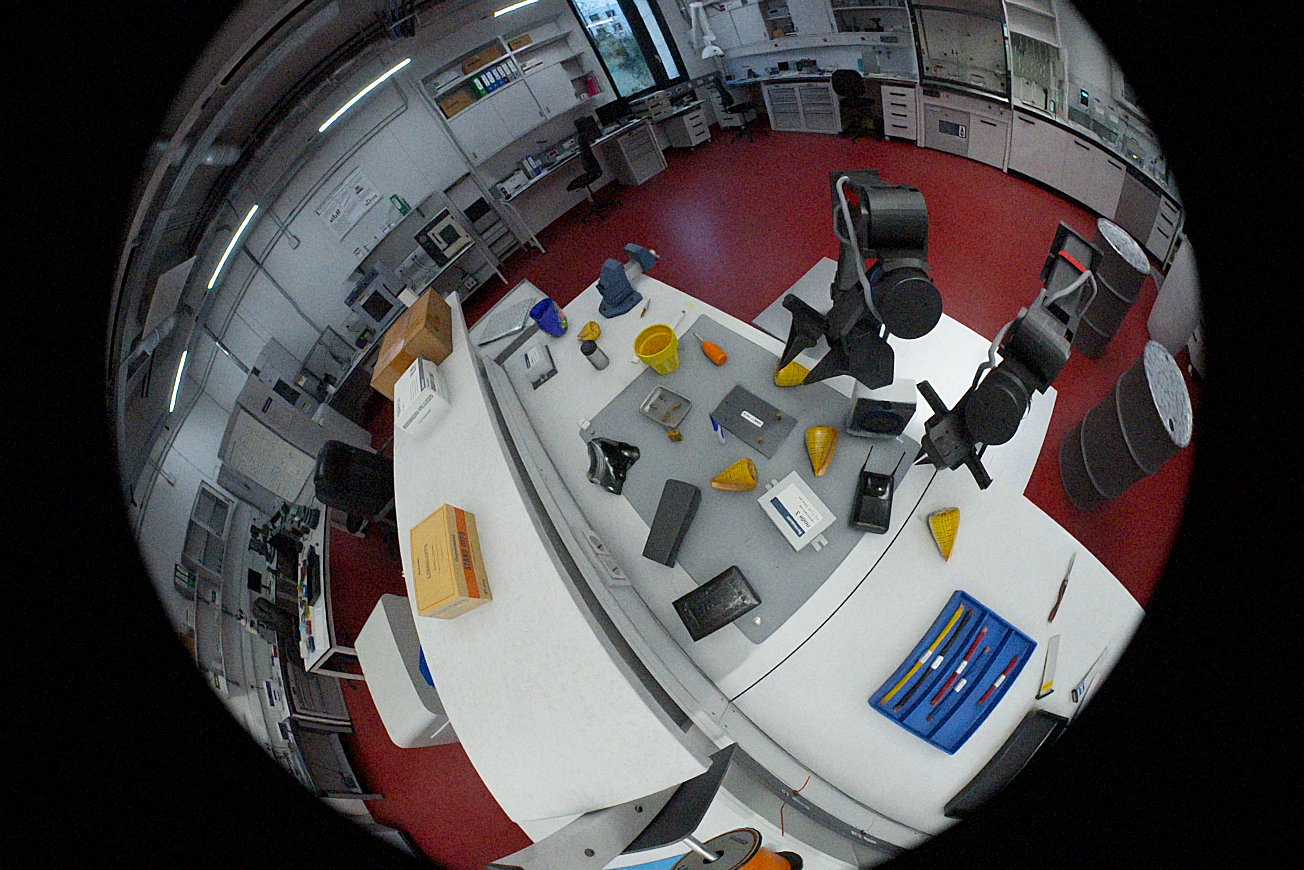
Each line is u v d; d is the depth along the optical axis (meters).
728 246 2.552
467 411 0.441
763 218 2.634
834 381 0.604
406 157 2.790
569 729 0.142
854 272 0.575
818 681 0.293
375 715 0.826
